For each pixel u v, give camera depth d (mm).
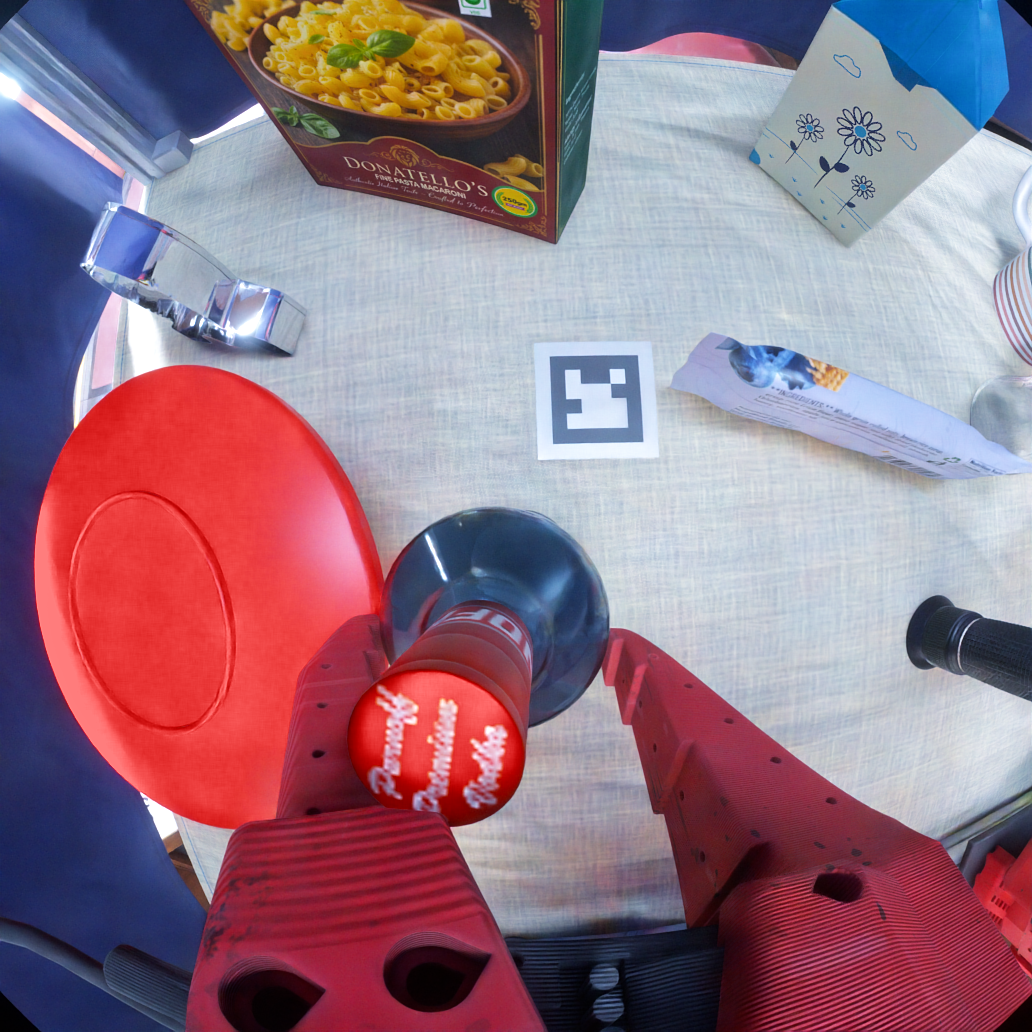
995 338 173
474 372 190
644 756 71
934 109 87
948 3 53
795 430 182
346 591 105
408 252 192
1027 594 172
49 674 157
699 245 185
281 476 105
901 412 128
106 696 102
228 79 172
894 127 107
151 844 192
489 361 190
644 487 186
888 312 179
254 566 103
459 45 91
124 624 104
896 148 114
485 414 190
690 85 184
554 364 188
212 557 101
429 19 83
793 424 160
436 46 93
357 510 109
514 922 188
